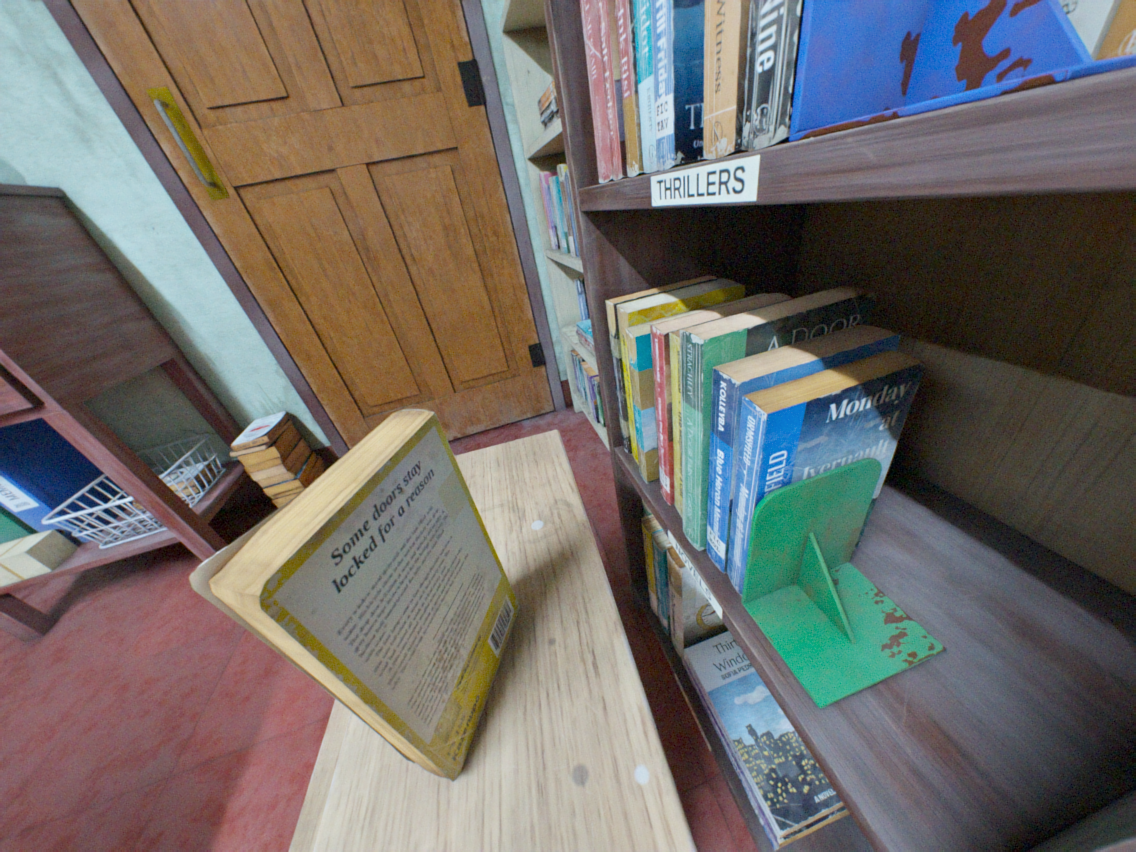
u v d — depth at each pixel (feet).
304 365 3.947
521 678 0.787
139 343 3.196
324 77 2.975
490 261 3.947
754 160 0.502
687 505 1.199
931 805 0.693
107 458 2.731
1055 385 0.946
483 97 3.266
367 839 0.619
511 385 4.701
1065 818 0.655
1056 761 0.712
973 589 0.993
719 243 1.446
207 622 3.090
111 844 1.969
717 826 1.656
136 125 2.826
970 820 0.671
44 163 2.815
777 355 0.861
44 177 2.849
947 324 1.130
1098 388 0.878
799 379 0.822
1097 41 0.534
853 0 0.439
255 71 2.870
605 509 3.392
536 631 0.867
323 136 3.138
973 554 1.071
